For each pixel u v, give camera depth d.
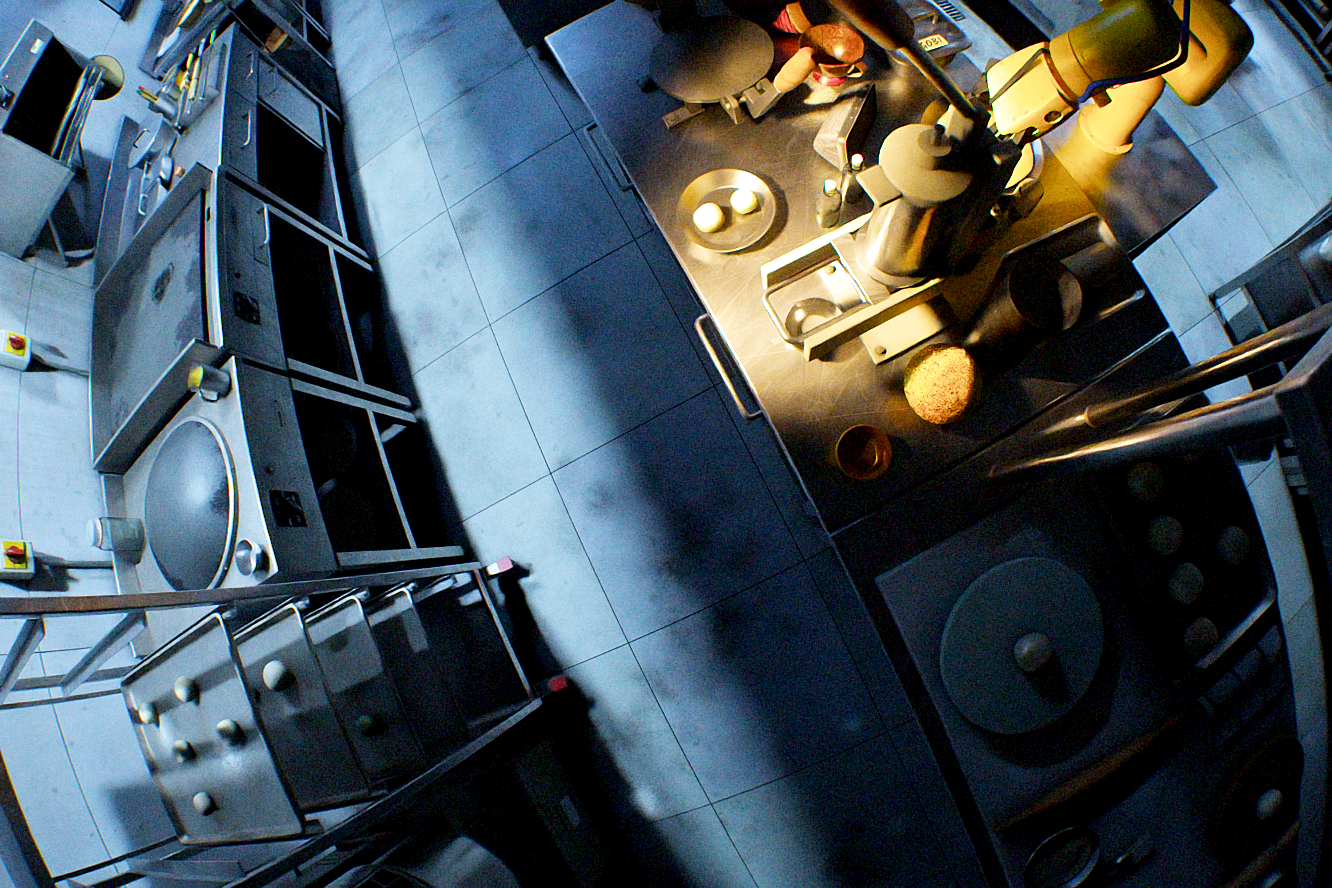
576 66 0.959
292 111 1.804
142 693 0.792
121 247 1.340
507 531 1.764
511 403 1.821
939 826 1.356
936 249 0.605
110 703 0.851
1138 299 0.673
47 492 0.896
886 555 0.732
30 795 0.479
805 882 1.411
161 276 1.194
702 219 0.816
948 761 0.669
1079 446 0.467
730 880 1.459
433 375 1.904
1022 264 0.573
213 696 0.735
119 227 1.365
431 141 2.089
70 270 1.126
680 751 1.557
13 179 0.696
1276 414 0.199
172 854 0.669
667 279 1.766
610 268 1.814
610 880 1.532
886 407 0.759
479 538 1.782
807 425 0.779
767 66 0.811
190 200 1.217
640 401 1.729
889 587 0.698
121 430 1.046
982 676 0.622
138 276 1.244
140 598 0.567
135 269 1.258
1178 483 0.617
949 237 0.567
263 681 0.924
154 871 0.531
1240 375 0.367
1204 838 0.500
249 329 1.199
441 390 1.888
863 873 1.379
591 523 1.709
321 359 1.637
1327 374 0.160
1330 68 1.151
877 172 0.449
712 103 0.884
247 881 0.475
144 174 1.219
